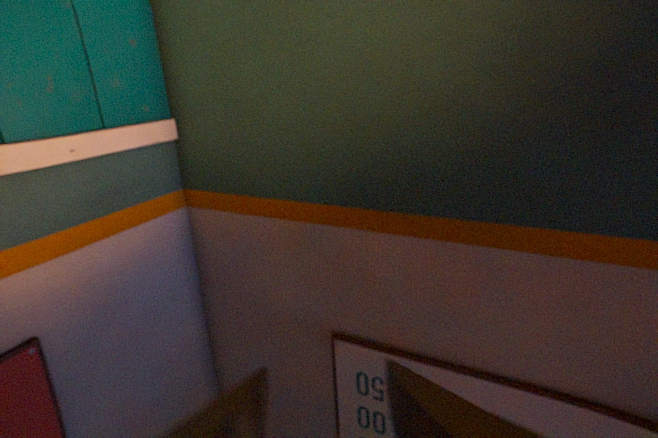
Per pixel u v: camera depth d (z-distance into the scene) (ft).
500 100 1.898
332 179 2.424
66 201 2.303
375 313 2.590
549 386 2.225
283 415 3.303
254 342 3.189
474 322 2.305
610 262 1.903
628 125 1.718
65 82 2.204
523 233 2.034
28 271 2.182
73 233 2.355
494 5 1.795
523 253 2.068
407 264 2.380
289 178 2.560
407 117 2.112
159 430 3.073
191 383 3.309
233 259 3.012
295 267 2.770
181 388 3.220
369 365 2.689
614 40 1.657
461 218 2.149
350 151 2.315
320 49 2.210
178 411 3.219
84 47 2.281
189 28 2.547
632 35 1.633
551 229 1.971
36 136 2.111
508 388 2.292
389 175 2.254
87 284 2.463
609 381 2.079
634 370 2.012
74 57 2.232
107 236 2.537
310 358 2.971
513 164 1.957
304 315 2.868
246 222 2.842
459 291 2.287
